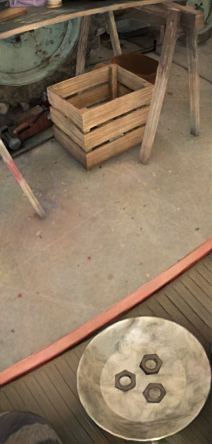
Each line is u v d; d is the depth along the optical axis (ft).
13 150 6.128
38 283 4.287
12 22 3.596
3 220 5.018
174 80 7.692
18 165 5.837
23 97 6.490
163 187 5.333
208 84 7.568
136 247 4.606
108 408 0.846
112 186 5.392
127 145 5.880
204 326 1.047
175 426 0.748
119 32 9.436
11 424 0.607
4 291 4.212
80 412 0.874
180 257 4.459
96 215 5.013
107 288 4.208
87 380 0.873
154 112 5.041
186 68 8.152
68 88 5.662
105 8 3.841
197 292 1.136
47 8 3.913
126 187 5.365
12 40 5.996
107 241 4.695
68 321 3.920
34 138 6.334
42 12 3.787
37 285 4.267
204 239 4.631
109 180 5.484
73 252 4.595
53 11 3.777
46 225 4.925
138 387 0.890
